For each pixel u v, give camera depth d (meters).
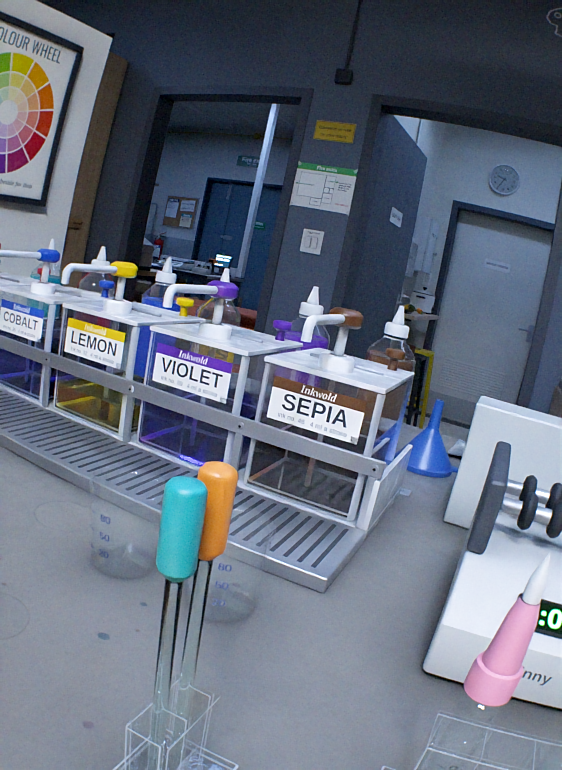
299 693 0.298
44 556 0.376
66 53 1.026
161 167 8.444
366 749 0.258
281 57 2.781
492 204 4.835
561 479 0.539
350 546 0.473
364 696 0.303
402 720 0.285
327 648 0.347
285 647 0.341
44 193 1.124
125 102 3.211
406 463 0.631
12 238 1.095
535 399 2.521
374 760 0.250
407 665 0.340
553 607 0.318
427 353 4.648
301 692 0.299
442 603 0.426
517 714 0.294
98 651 0.295
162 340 0.932
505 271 5.015
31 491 0.467
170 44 3.038
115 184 3.300
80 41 1.053
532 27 2.238
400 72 2.550
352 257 2.796
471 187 4.888
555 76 2.246
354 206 2.741
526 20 2.242
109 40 1.130
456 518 0.588
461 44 2.401
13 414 0.601
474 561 0.356
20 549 0.375
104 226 3.366
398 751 0.258
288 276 2.932
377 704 0.297
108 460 0.544
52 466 0.511
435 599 0.431
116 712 0.250
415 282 5.212
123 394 0.609
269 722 0.269
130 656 0.299
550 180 4.580
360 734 0.269
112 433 0.625
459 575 0.347
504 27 2.296
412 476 0.728
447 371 5.359
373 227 3.027
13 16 0.861
